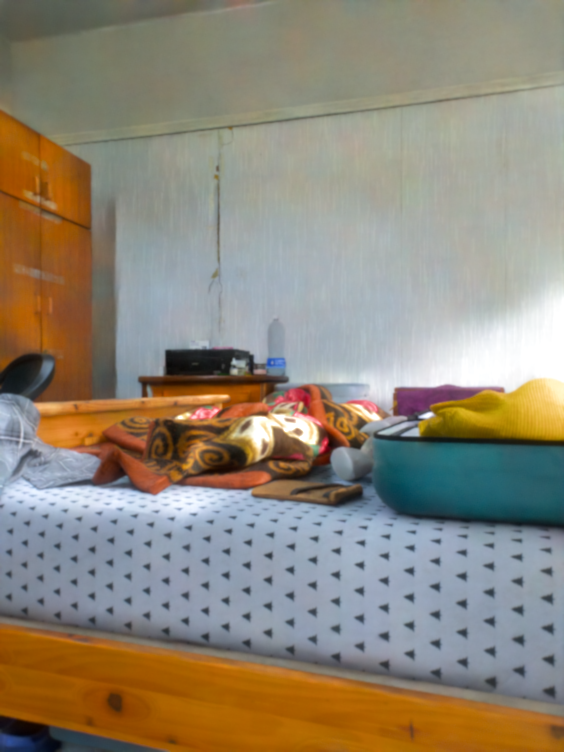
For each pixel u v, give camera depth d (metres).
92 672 0.838
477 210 3.281
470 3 3.301
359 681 0.730
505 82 3.229
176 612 0.843
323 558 0.776
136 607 0.864
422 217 3.355
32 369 2.517
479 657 0.710
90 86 3.891
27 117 4.009
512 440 0.739
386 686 0.718
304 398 1.890
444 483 0.764
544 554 0.696
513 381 3.228
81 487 1.072
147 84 3.789
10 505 0.962
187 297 3.711
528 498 0.732
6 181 2.895
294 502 0.926
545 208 3.195
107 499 0.950
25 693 0.876
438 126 3.337
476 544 0.724
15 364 2.596
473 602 0.713
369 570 0.755
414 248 3.364
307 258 3.519
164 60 3.760
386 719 0.702
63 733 0.928
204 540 0.835
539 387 0.788
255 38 3.610
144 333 3.784
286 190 3.555
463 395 2.985
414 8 3.376
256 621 0.804
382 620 0.748
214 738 0.775
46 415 1.539
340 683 0.725
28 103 4.007
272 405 1.712
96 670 0.836
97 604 0.886
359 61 3.451
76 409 1.633
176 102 3.738
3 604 0.945
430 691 0.737
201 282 3.688
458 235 3.305
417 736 0.690
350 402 1.844
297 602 0.785
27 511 0.945
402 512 0.810
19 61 4.026
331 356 3.479
